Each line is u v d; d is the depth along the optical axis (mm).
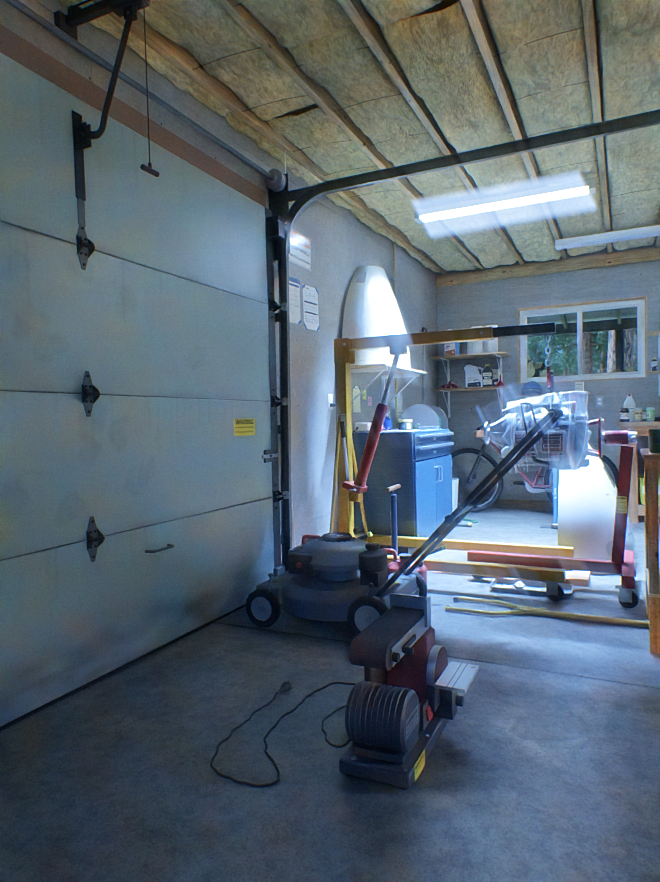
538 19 2551
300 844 1425
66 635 2215
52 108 2189
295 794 1613
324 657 2536
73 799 1620
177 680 2345
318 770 1720
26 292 2080
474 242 5553
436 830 1462
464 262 6288
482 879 1307
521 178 4084
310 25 2497
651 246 5904
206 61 2766
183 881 1321
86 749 1866
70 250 2245
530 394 6189
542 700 2114
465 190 4355
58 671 2183
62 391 2207
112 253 2428
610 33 2576
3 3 2081
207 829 1485
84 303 2300
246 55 2704
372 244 5082
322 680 2312
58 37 2277
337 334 4445
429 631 1939
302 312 3964
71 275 2248
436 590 3489
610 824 1475
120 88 2551
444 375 6802
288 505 3605
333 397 4375
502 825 1476
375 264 5139
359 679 2313
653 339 5921
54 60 2245
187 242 2846
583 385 6151
